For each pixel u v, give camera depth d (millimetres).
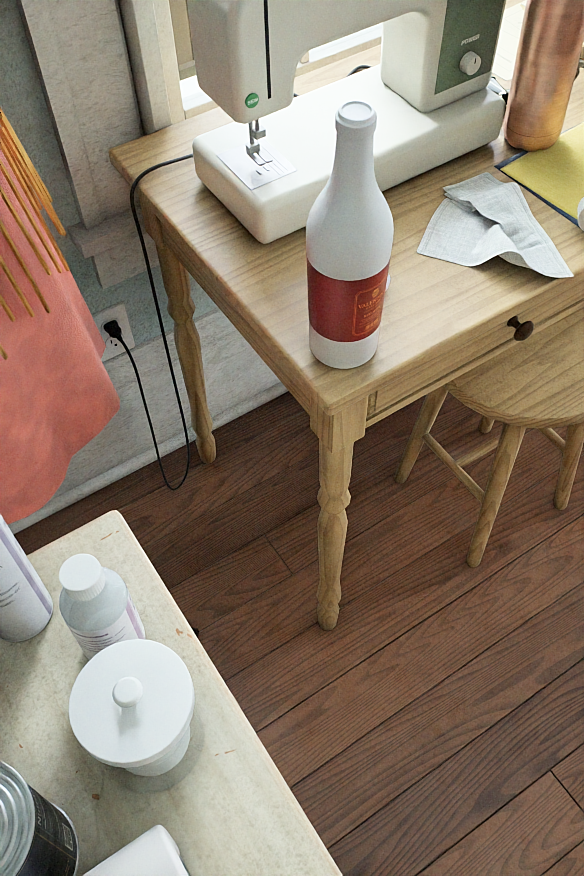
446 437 1724
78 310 943
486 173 1054
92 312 1370
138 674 561
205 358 1589
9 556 594
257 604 1511
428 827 1289
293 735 1373
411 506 1628
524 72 1002
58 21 993
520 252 971
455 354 985
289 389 1020
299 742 1366
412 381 971
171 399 1618
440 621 1486
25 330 784
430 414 1451
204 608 1508
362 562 1558
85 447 1571
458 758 1348
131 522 1616
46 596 677
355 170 687
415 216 1014
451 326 906
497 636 1468
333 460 1016
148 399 1577
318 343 852
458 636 1469
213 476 1676
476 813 1300
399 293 937
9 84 1028
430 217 1012
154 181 1061
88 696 553
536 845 1272
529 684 1417
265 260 972
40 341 807
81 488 1642
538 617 1488
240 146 994
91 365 894
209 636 1476
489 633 1471
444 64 981
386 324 909
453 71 998
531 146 1066
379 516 1616
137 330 1460
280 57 842
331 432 948
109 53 1057
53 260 772
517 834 1281
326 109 1037
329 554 1226
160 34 1160
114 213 1235
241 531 1600
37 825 499
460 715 1388
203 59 870
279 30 819
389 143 994
